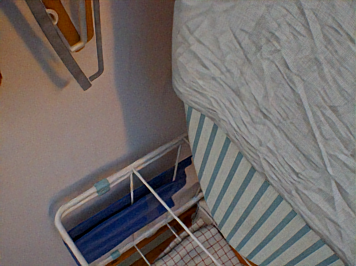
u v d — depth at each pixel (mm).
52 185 771
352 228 289
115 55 613
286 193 347
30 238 874
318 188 305
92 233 851
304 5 228
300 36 244
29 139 613
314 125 276
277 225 395
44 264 1057
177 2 336
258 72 299
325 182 295
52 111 604
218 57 332
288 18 245
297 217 357
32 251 935
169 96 842
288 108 291
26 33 454
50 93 570
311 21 230
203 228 1286
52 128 637
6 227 759
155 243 2934
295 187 331
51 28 309
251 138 351
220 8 297
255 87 312
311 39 238
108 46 585
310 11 226
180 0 330
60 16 390
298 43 249
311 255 367
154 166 1081
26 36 458
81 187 869
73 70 366
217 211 508
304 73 258
